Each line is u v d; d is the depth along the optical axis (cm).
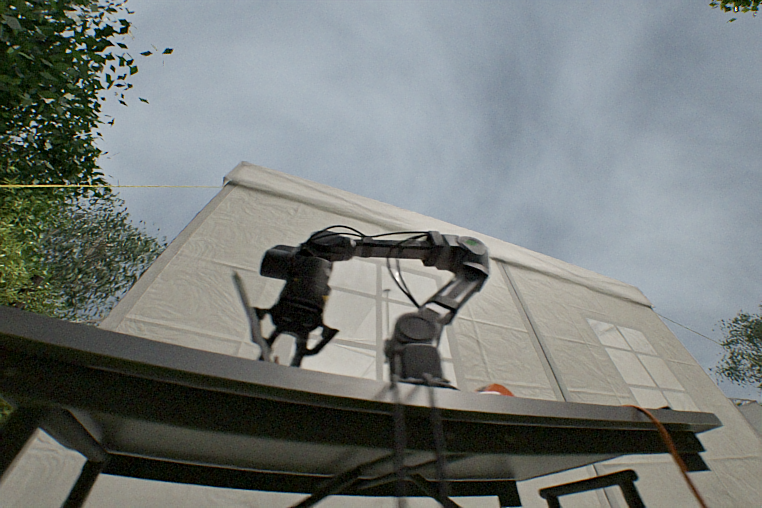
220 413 23.0
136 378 22.4
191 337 83.5
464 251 63.7
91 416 31.7
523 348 135.3
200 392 23.7
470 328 132.6
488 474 60.4
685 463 38.2
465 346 122.7
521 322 150.8
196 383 24.1
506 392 44.0
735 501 104.6
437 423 23.2
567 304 184.0
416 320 44.9
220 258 110.7
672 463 110.5
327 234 59.0
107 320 77.1
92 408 19.6
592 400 123.8
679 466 30.3
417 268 153.6
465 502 74.3
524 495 80.8
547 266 213.8
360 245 61.6
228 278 105.1
